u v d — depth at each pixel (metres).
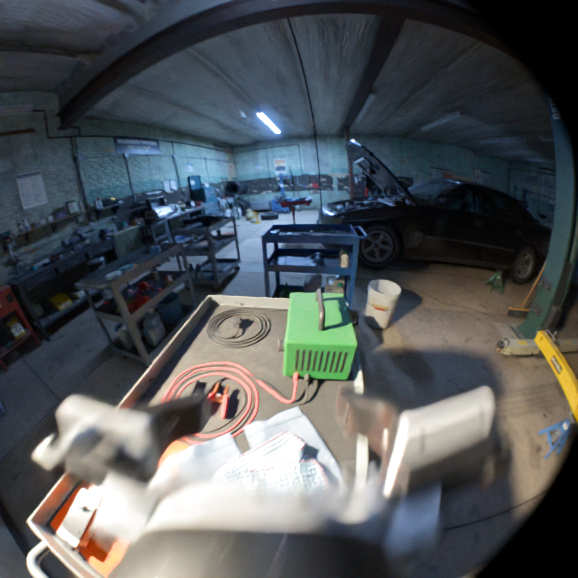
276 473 0.261
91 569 0.107
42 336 2.392
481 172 3.762
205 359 0.569
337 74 2.069
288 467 0.264
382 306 1.519
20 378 1.639
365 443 0.255
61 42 0.933
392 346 1.403
